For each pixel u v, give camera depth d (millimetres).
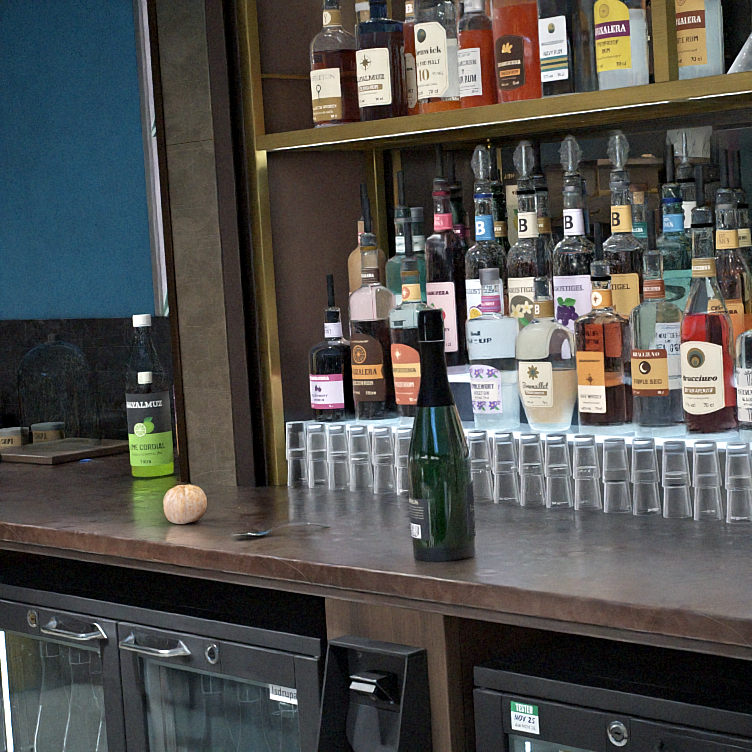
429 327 2193
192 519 2620
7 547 2785
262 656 2389
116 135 3745
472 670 2176
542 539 2310
